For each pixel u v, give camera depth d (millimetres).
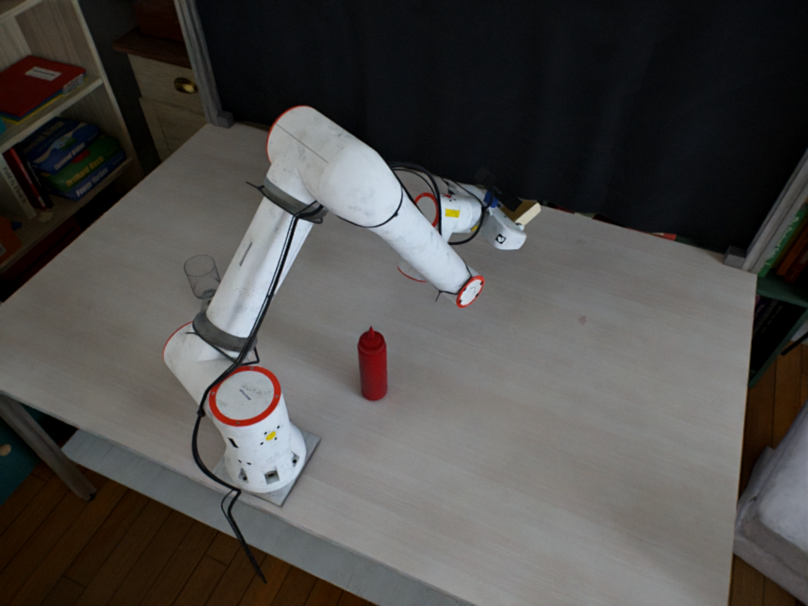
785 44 1181
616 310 1418
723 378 1297
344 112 1721
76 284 1464
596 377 1298
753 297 1445
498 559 1055
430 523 1095
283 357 1328
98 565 1758
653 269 1503
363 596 1487
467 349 1344
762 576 1744
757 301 1975
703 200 1482
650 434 1211
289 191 961
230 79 1807
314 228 1594
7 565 1757
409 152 1744
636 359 1328
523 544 1071
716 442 1200
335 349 1343
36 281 1470
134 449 1186
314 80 1691
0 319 1394
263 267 1013
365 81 1609
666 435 1210
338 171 901
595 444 1196
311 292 1450
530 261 1519
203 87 1810
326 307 1420
